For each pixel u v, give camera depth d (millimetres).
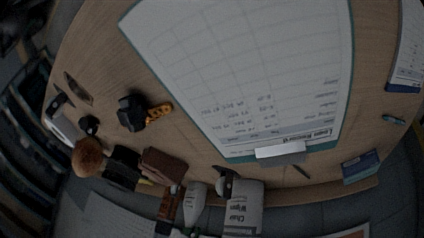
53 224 670
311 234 294
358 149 214
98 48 140
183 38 124
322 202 345
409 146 194
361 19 65
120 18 108
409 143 195
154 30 118
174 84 168
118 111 175
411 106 88
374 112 138
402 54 51
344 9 66
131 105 177
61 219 693
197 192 430
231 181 336
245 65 137
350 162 243
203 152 296
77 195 841
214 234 417
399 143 255
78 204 757
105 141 367
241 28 109
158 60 145
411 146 179
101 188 784
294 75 133
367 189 273
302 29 96
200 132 244
